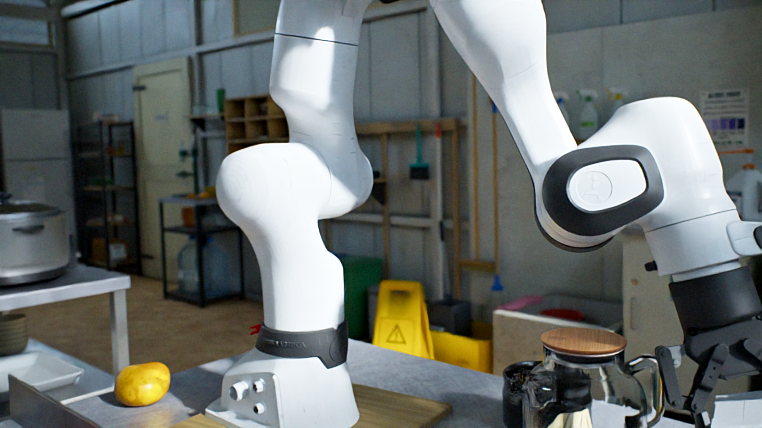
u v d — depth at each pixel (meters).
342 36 0.868
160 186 6.669
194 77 6.174
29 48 7.762
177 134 6.388
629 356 3.048
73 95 8.028
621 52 3.482
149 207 6.846
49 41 7.969
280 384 0.901
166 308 5.603
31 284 2.169
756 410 0.653
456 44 0.759
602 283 3.646
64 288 2.118
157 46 6.666
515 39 0.732
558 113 0.810
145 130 6.787
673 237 0.666
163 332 4.872
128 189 7.135
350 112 0.918
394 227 4.719
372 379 1.169
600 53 3.558
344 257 4.726
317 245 0.897
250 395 0.947
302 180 0.870
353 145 0.936
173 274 6.599
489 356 3.546
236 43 5.711
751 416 0.646
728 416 0.660
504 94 0.797
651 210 0.667
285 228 0.868
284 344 0.906
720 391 2.796
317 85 0.869
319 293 0.910
